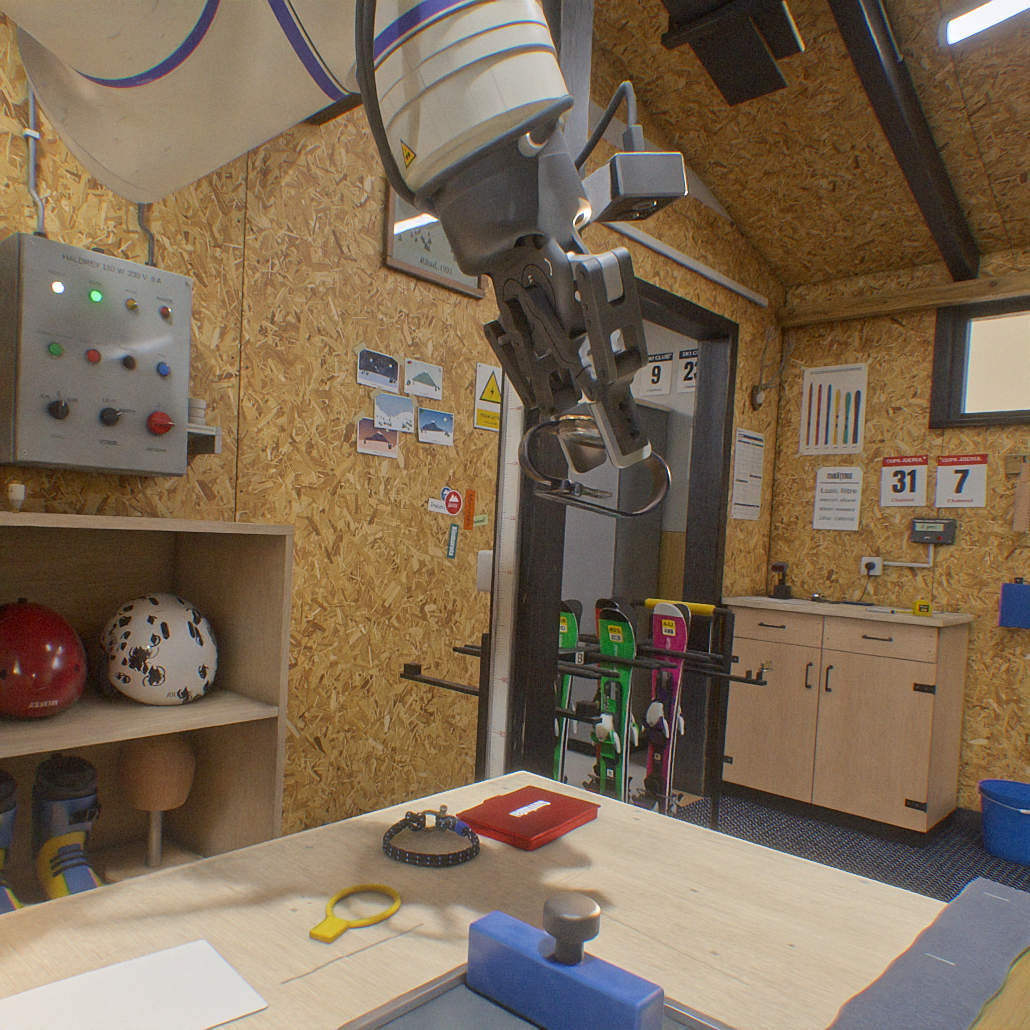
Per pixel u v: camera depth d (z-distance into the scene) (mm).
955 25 2523
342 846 640
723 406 3747
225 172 1925
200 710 1509
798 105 2958
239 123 432
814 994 462
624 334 412
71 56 367
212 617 1740
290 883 571
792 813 3659
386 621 2367
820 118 2993
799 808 3626
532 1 395
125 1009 414
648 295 3221
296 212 2069
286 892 557
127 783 1602
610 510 452
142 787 1588
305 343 2112
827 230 3601
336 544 2221
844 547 3912
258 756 1614
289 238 2060
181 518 1901
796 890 600
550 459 1506
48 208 1655
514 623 1502
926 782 3224
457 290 2472
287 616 1567
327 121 2069
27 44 414
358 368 2234
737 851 671
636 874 615
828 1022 436
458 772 2626
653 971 478
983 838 3308
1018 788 3362
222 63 394
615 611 1995
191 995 429
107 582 1756
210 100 409
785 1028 428
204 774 1759
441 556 2510
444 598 2531
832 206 3441
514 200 402
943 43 2565
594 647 2118
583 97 1507
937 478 3635
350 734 2299
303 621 2160
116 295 1615
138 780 1588
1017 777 3429
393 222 2267
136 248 1788
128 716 1440
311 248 2108
